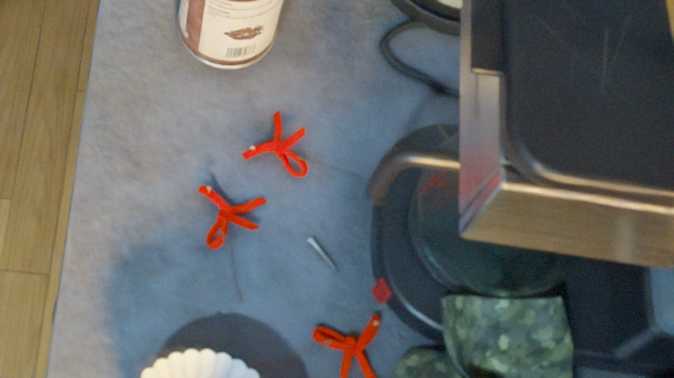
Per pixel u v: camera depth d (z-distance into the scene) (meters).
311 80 1.066
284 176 1.014
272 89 1.060
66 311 0.945
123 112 1.044
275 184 1.009
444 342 0.923
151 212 0.993
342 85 1.064
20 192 1.975
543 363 0.900
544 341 0.891
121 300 0.951
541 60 0.666
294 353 0.931
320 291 0.959
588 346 0.899
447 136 0.990
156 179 1.010
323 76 1.068
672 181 0.629
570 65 0.665
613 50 0.671
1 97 2.073
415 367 0.911
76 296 0.952
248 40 1.030
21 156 2.011
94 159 1.019
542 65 0.665
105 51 1.078
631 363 0.895
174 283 0.960
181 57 1.076
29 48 2.128
